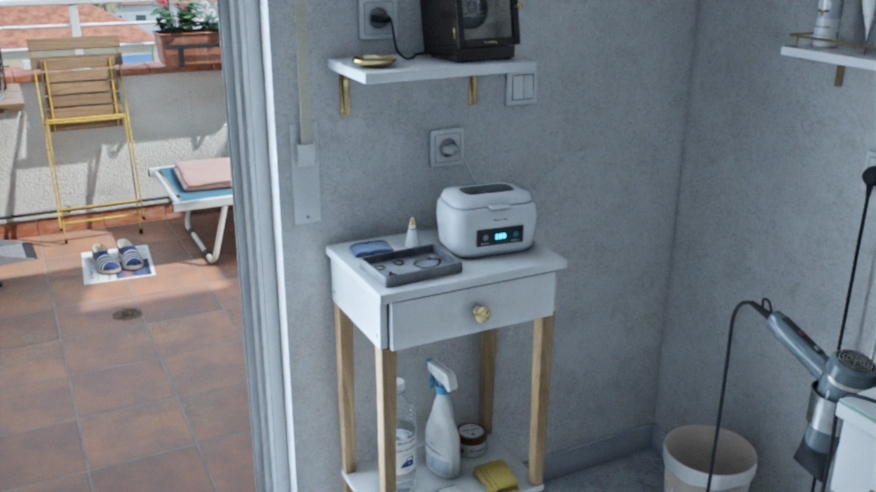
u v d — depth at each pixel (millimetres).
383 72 1579
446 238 1791
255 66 1727
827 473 1406
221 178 3882
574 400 2355
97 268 3766
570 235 2163
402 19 1776
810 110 1872
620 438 2474
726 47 2059
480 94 1916
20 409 2716
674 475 2047
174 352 3081
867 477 1328
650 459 2493
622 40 2046
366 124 1814
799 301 1979
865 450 1323
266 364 1953
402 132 1858
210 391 2829
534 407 1913
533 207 1784
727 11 2039
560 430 2367
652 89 2134
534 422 1924
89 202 4267
